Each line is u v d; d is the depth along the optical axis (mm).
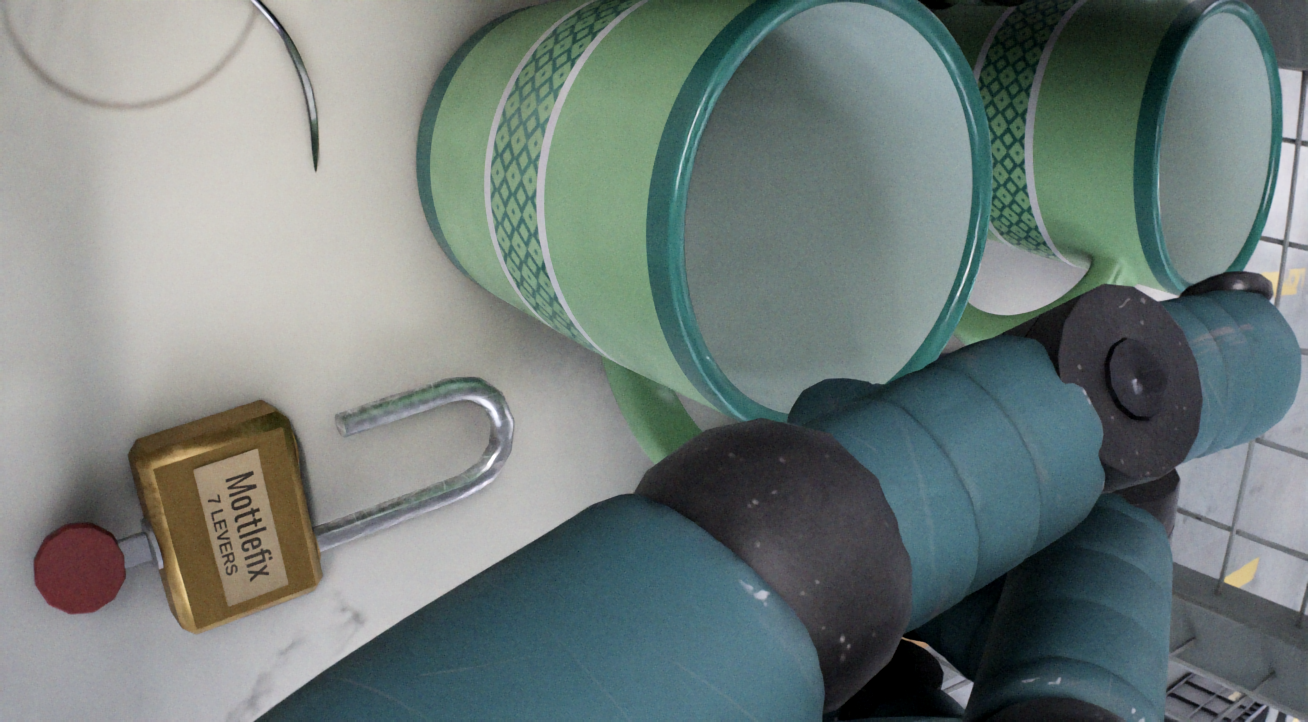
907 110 253
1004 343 94
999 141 331
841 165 276
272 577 274
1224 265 336
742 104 293
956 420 87
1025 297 455
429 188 280
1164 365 94
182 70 248
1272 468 2954
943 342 250
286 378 282
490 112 252
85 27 232
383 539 309
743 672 70
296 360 282
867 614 78
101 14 233
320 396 288
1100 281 318
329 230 279
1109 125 299
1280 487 3034
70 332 247
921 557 82
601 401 341
